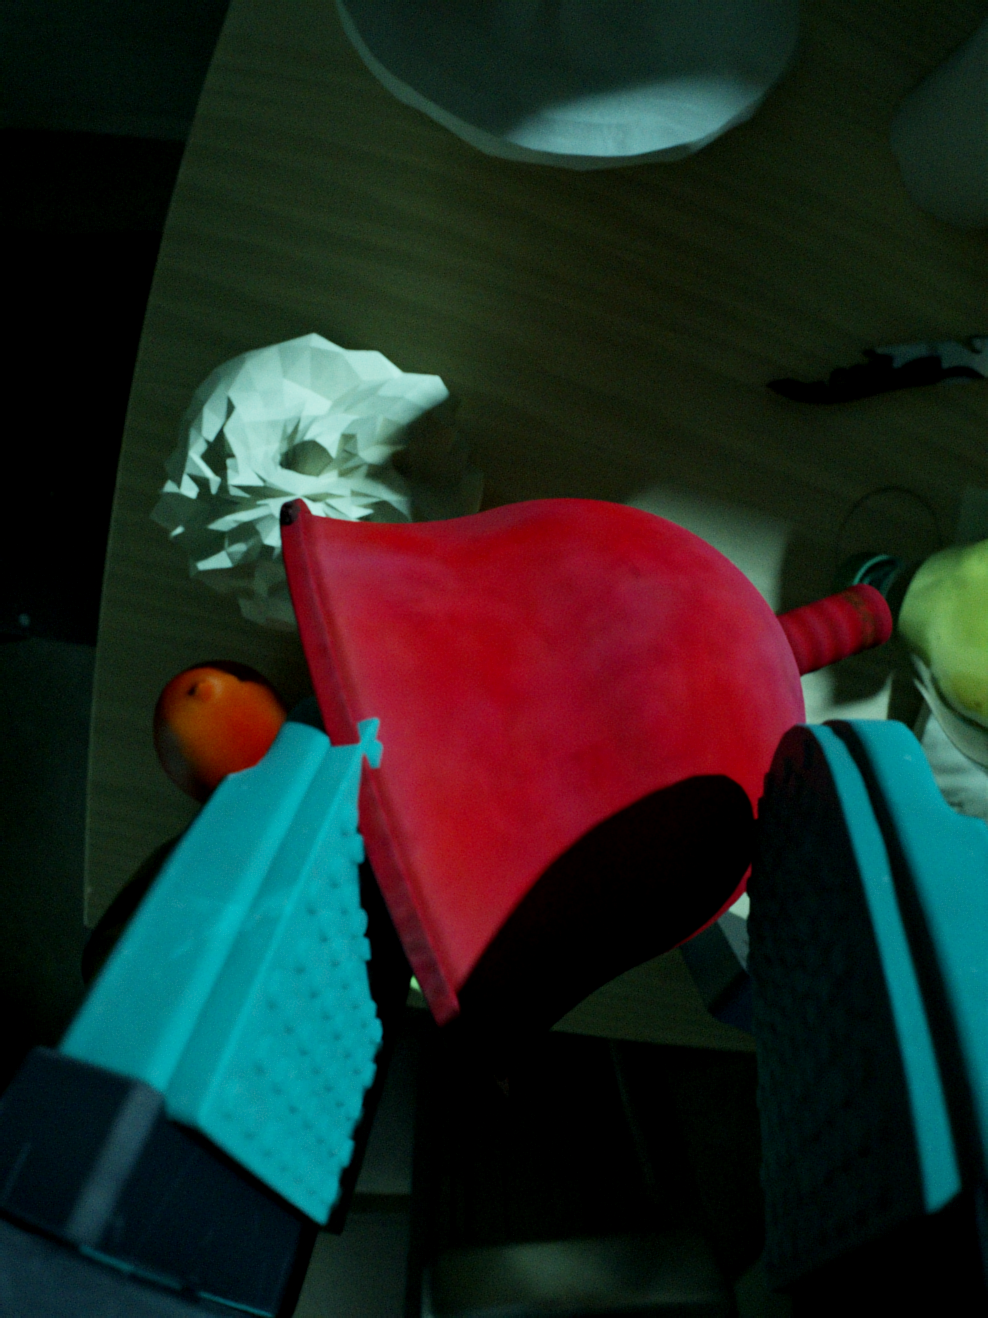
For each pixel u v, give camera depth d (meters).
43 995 1.246
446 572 0.084
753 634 0.087
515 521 0.093
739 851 0.083
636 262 0.256
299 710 0.069
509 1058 0.080
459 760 0.071
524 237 0.252
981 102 0.175
